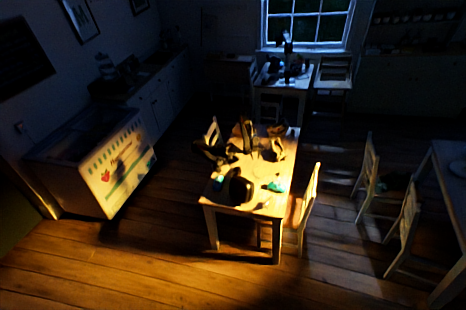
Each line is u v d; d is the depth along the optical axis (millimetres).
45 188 3090
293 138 2843
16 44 2656
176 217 3147
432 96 3935
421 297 2414
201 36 4569
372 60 3814
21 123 2737
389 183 2659
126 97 3410
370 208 3062
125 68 3836
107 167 2926
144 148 3495
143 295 2554
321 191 3277
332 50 4205
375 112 4311
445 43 3748
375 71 3891
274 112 4595
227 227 2996
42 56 2872
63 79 3112
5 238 2933
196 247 2851
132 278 2676
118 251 2897
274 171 2510
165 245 2897
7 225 2926
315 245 2778
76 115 3314
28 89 2794
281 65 4055
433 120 4097
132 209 3284
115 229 3098
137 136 3327
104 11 3544
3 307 2622
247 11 4180
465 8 3450
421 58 3671
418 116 4194
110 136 2905
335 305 2385
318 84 3590
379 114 4312
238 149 2778
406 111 4139
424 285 2478
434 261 2151
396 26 3823
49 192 3141
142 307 2483
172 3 4426
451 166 2396
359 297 2423
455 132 3876
